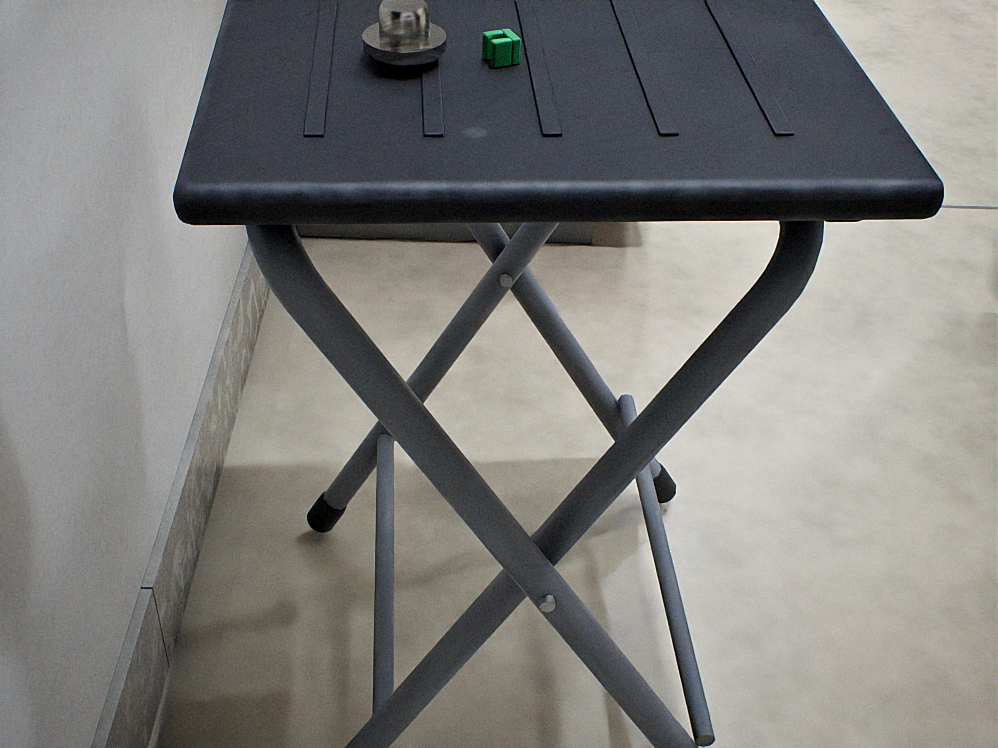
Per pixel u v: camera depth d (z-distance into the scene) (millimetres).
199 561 929
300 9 580
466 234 1294
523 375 1120
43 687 626
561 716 828
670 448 1046
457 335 838
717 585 925
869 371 1140
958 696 850
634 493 1001
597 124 495
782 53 557
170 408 868
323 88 510
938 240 1327
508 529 566
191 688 837
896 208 469
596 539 959
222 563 928
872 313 1214
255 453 1026
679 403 553
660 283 1246
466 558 939
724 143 486
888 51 1725
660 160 473
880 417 1087
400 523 967
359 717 822
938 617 906
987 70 1684
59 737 652
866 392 1115
